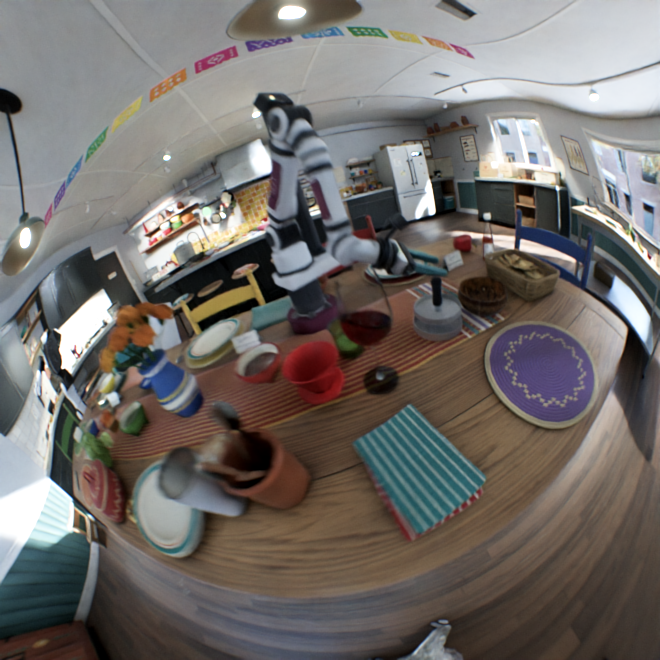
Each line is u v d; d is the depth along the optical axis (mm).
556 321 384
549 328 374
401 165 3789
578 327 334
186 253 2584
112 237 2767
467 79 1251
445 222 4055
